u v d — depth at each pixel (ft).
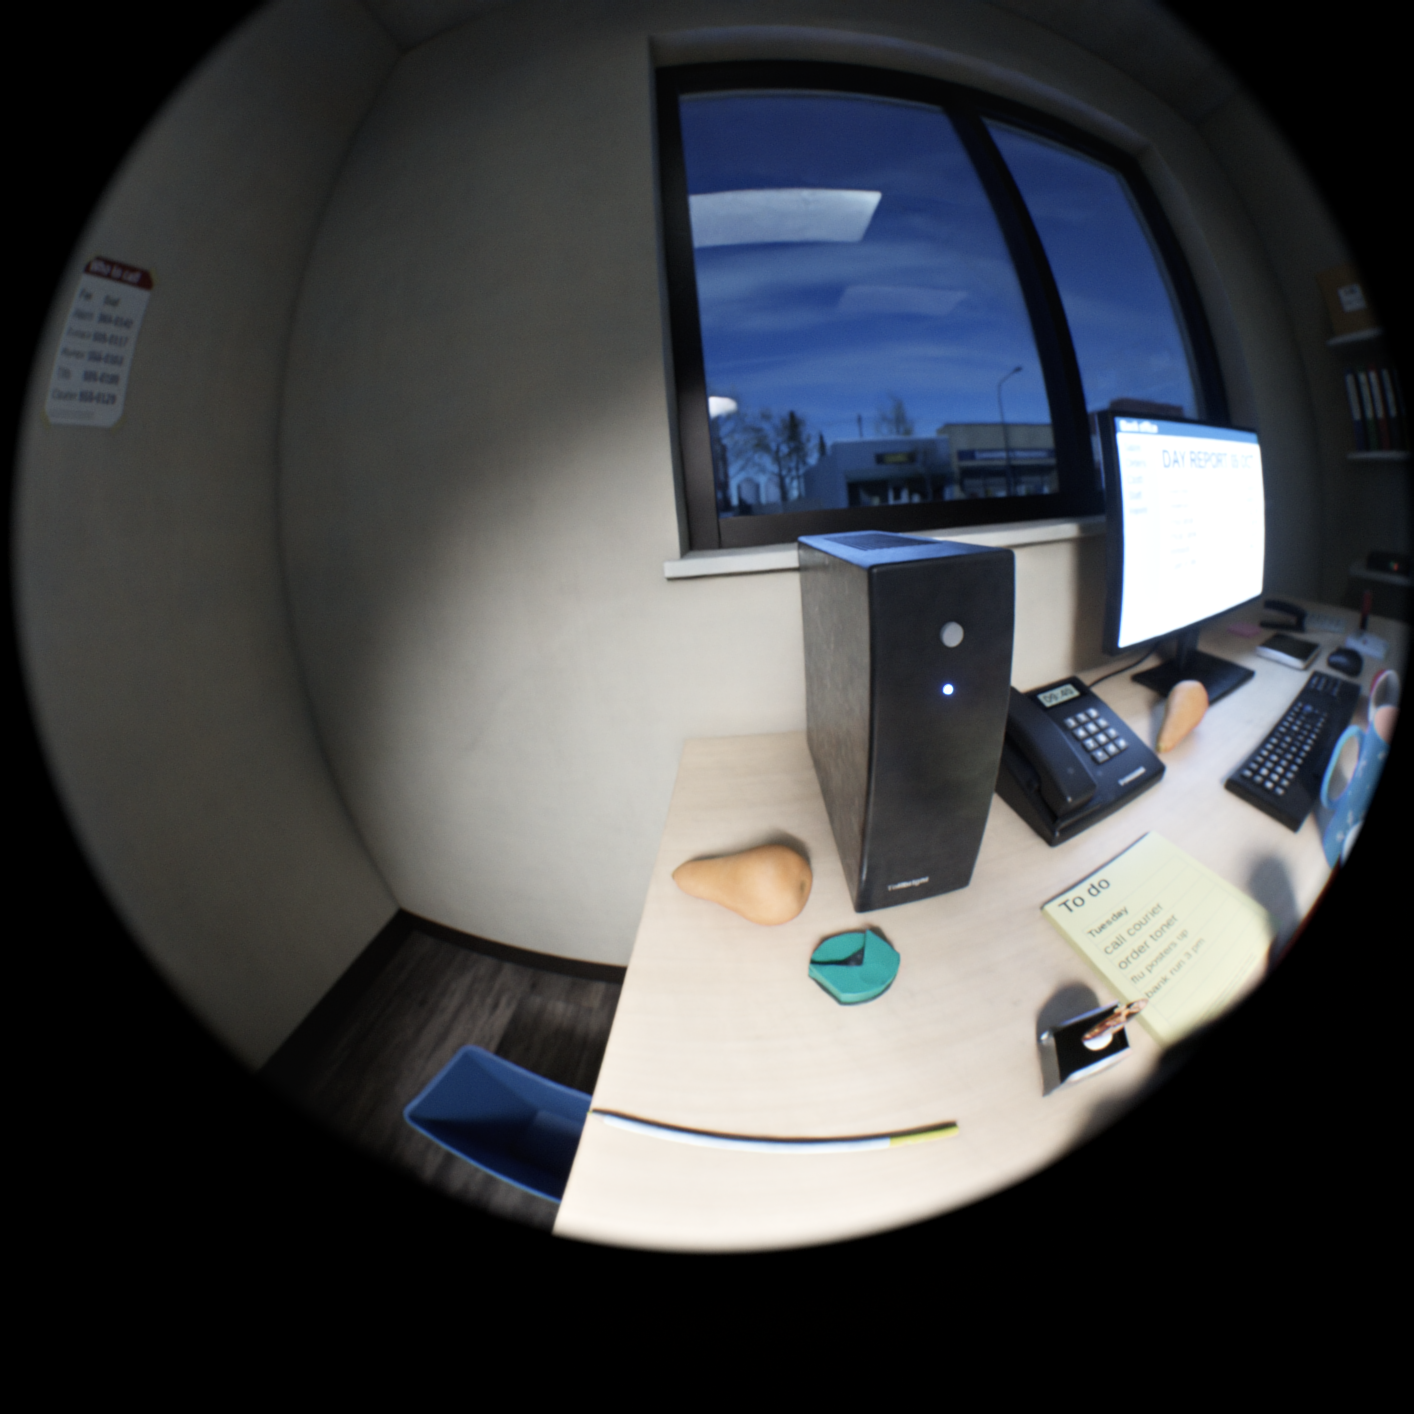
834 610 1.079
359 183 1.909
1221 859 0.339
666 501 1.928
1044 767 0.949
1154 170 1.625
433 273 1.923
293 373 2.024
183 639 1.154
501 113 1.824
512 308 1.912
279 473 2.073
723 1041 0.481
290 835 1.559
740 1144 0.197
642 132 1.802
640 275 1.868
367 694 2.112
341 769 2.191
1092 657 1.845
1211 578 1.193
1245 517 1.129
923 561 0.749
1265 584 1.660
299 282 1.968
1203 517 1.186
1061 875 0.691
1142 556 1.250
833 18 1.610
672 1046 0.468
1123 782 0.847
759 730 1.970
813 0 1.589
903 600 0.750
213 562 1.479
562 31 1.732
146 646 0.839
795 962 0.694
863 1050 0.402
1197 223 1.461
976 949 0.583
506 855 2.125
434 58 1.783
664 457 1.917
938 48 1.586
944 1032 0.385
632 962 0.719
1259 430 1.590
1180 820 0.594
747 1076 0.381
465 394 1.953
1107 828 0.764
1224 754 0.688
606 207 1.850
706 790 1.522
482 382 1.944
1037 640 1.863
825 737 1.287
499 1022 1.563
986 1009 0.401
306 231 1.849
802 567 1.622
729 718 1.975
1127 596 1.268
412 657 2.064
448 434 1.970
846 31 1.634
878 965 0.592
